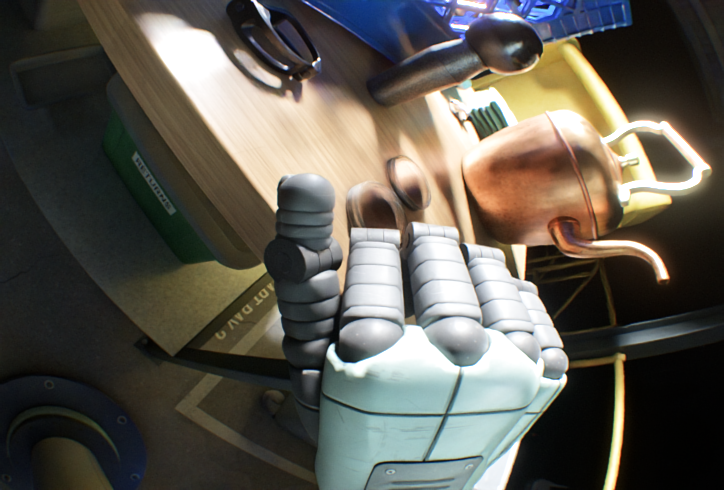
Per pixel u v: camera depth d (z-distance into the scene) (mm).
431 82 210
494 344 75
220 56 130
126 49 104
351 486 78
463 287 88
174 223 599
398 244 108
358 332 77
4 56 360
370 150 208
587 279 1997
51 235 648
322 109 181
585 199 253
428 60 197
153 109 123
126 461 556
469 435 72
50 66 473
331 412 78
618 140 302
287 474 938
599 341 1313
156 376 770
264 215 137
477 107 492
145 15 98
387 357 71
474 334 74
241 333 1028
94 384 627
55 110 503
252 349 1039
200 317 704
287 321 97
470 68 193
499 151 305
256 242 152
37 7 333
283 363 419
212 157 128
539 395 80
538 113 983
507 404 71
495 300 92
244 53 143
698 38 1433
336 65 212
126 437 593
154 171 472
